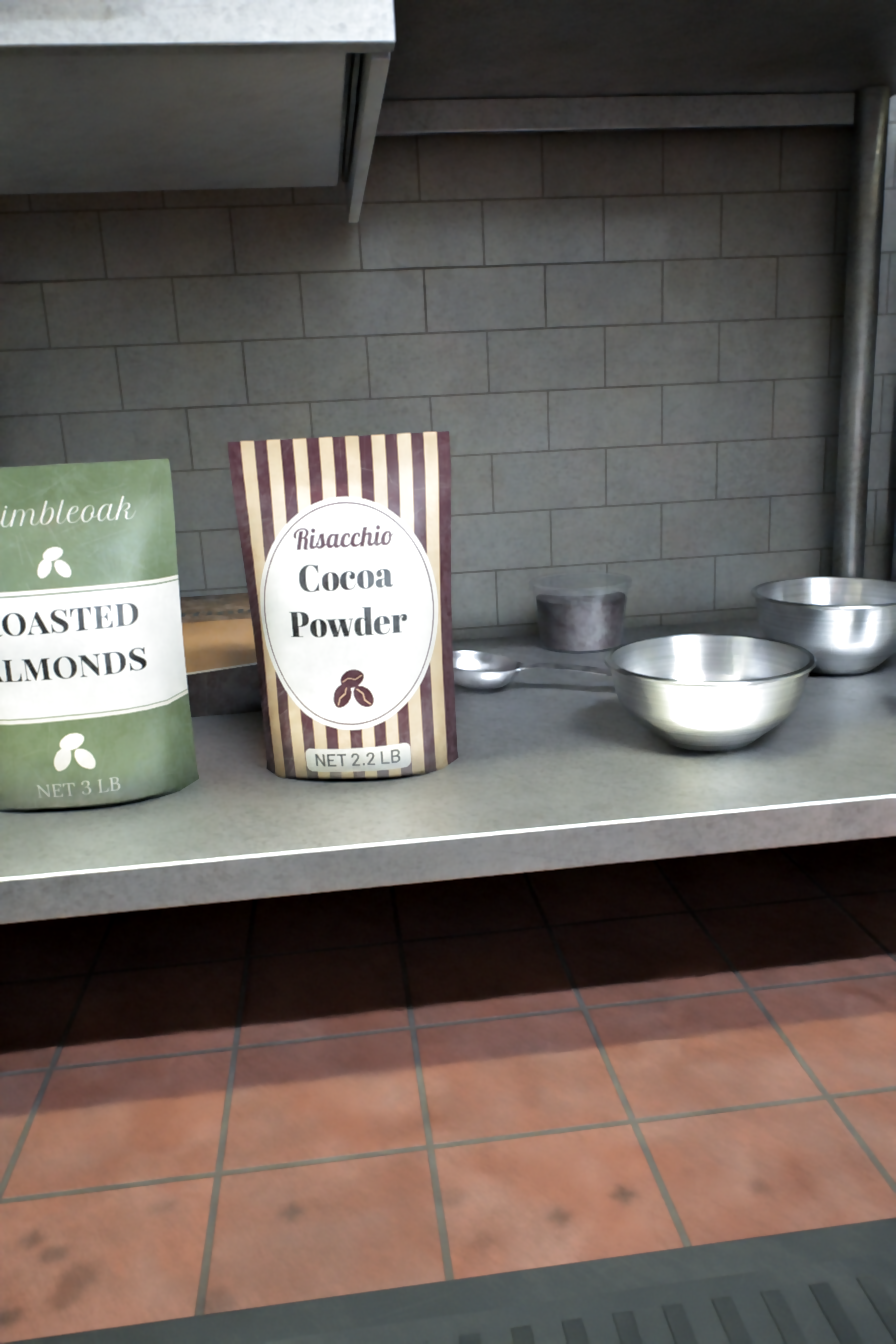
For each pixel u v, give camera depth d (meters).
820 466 1.406
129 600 0.822
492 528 1.372
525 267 1.294
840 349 1.369
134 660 0.821
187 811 0.822
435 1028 0.900
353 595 0.838
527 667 1.101
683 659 1.001
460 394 1.323
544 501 1.371
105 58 0.656
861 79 1.198
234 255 1.250
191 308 1.259
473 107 1.198
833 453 1.404
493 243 1.283
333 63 0.687
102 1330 0.616
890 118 1.304
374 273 1.274
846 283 1.300
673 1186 0.707
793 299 1.345
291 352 1.285
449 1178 0.725
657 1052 0.852
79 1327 0.620
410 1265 0.653
